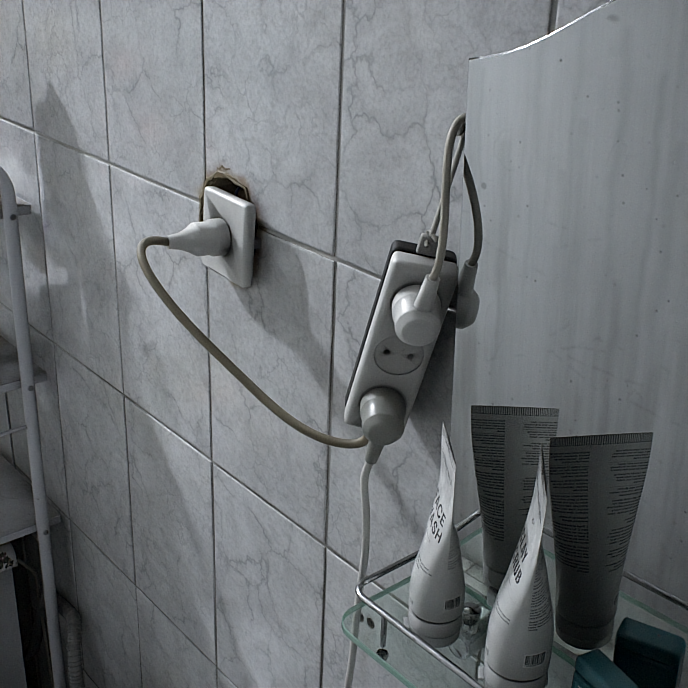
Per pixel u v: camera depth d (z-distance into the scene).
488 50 0.669
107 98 1.101
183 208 1.031
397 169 0.766
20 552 1.787
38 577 1.708
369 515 0.815
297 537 1.012
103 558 1.449
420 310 0.689
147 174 1.072
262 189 0.913
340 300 0.862
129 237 1.141
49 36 1.177
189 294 1.065
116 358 1.248
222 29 0.901
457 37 0.688
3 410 1.669
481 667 0.714
